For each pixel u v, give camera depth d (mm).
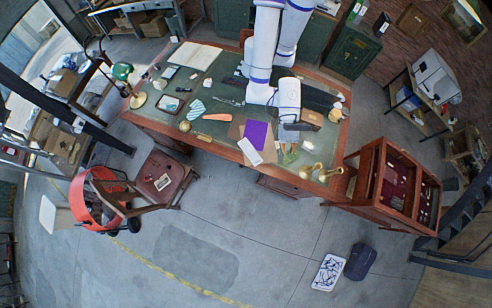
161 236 1698
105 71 2195
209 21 2373
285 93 666
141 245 1672
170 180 1352
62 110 776
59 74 1012
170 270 1622
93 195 1275
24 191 1759
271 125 1112
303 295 1555
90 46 2435
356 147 1892
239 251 1674
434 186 974
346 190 1572
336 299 1521
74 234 1660
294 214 1745
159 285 1580
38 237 1598
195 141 1091
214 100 1151
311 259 1643
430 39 815
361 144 1901
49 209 1211
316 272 1610
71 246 1620
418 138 1944
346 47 1529
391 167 1061
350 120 1967
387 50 1479
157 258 1646
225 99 1152
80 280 1518
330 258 1610
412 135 1951
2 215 1290
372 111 2008
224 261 1652
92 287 1512
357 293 1518
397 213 863
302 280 1596
